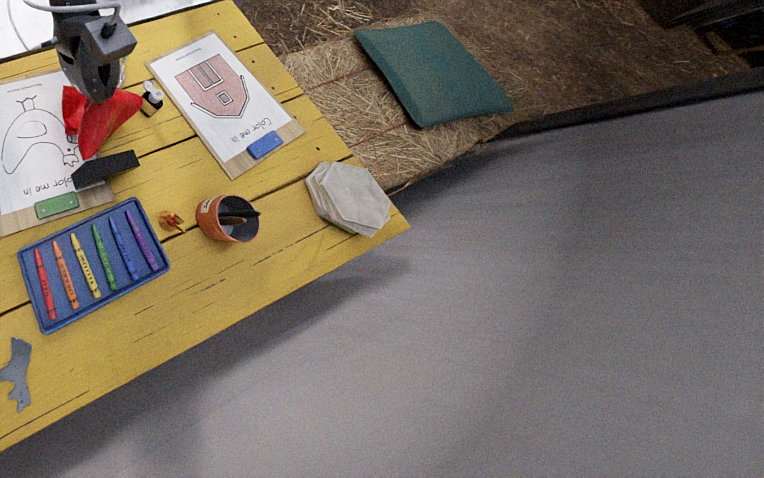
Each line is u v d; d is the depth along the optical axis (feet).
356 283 1.928
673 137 2.144
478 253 1.759
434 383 1.129
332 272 2.162
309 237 1.731
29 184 1.759
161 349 1.470
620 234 1.485
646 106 2.701
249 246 1.693
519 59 4.614
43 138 1.885
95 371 1.420
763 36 5.134
